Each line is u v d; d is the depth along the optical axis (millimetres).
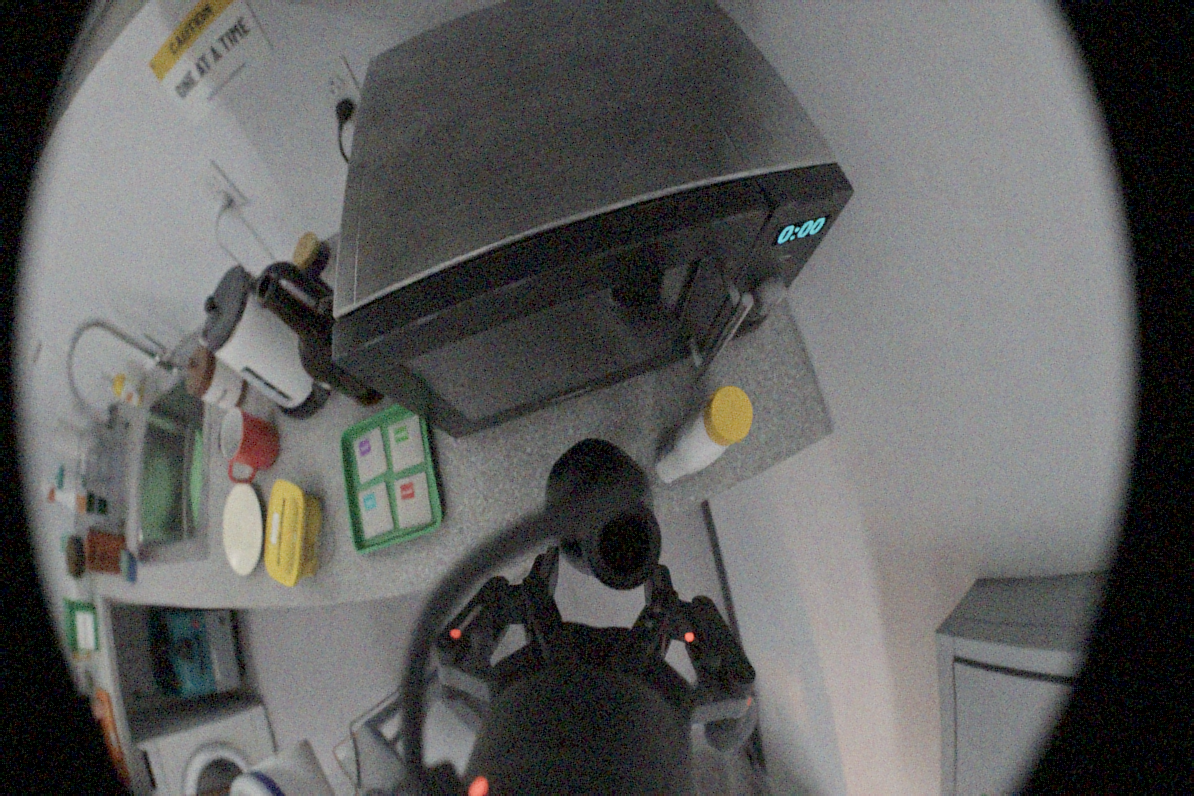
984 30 108
